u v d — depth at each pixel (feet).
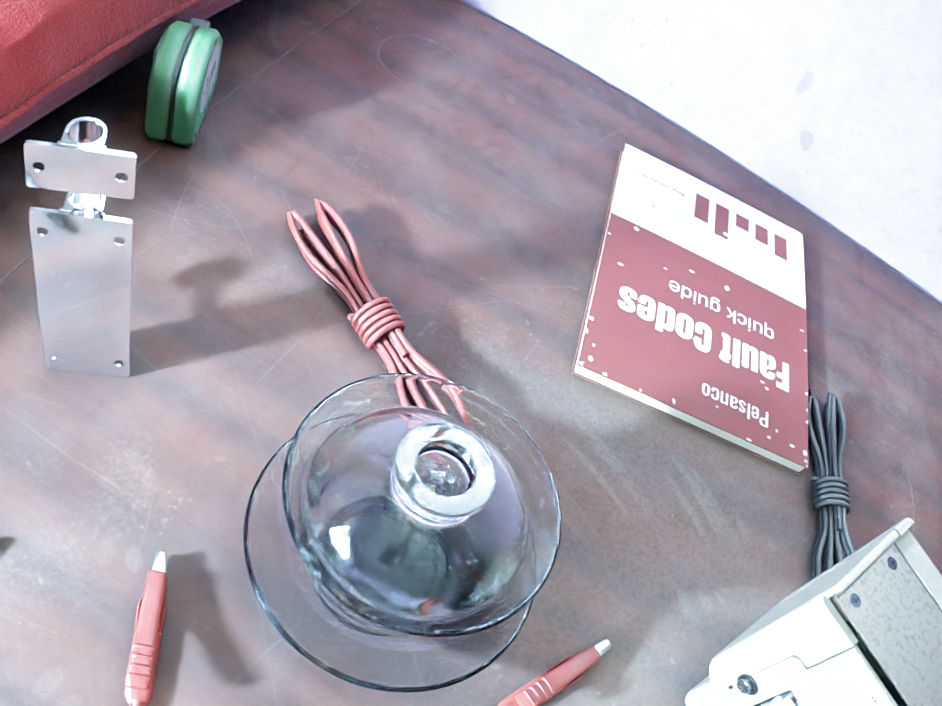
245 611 1.047
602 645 1.157
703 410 1.484
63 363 1.134
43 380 1.126
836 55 1.790
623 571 1.270
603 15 1.977
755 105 1.966
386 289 1.435
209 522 1.099
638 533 1.320
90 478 1.073
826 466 1.506
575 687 1.135
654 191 1.813
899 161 1.888
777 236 1.885
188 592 1.035
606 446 1.399
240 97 1.593
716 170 2.004
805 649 0.943
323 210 1.426
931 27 1.643
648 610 1.245
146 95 1.514
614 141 1.921
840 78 1.822
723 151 2.088
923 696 0.857
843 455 1.584
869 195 1.984
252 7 1.778
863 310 1.892
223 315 1.294
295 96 1.646
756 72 1.908
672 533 1.342
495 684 1.101
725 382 1.544
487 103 1.840
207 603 1.035
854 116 1.868
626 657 1.187
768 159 2.047
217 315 1.291
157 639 0.947
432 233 1.547
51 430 1.090
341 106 1.673
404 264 1.481
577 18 2.011
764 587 1.339
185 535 1.077
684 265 1.700
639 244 1.688
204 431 1.173
